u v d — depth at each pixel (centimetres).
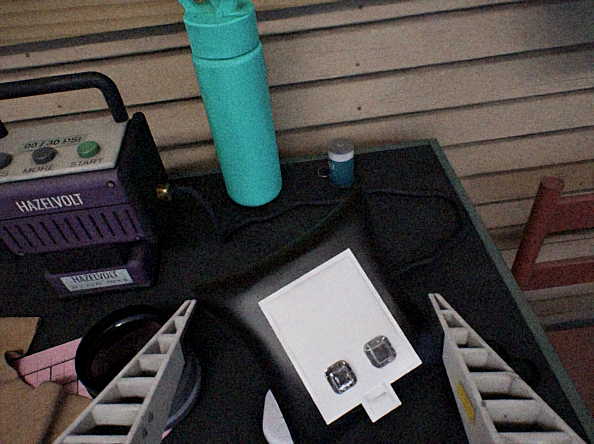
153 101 60.3
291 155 69.1
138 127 42.3
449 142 70.0
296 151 68.7
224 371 42.8
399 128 67.8
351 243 17.9
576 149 74.0
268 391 40.0
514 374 13.3
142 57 56.7
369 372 16.3
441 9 55.4
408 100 64.3
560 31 59.2
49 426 40.0
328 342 16.4
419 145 64.3
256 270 17.9
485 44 59.4
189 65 57.8
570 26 58.9
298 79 60.1
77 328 47.8
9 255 42.8
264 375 17.6
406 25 57.1
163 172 48.3
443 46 59.1
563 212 65.5
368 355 16.0
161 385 14.1
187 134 64.6
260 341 17.0
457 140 69.9
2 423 40.8
